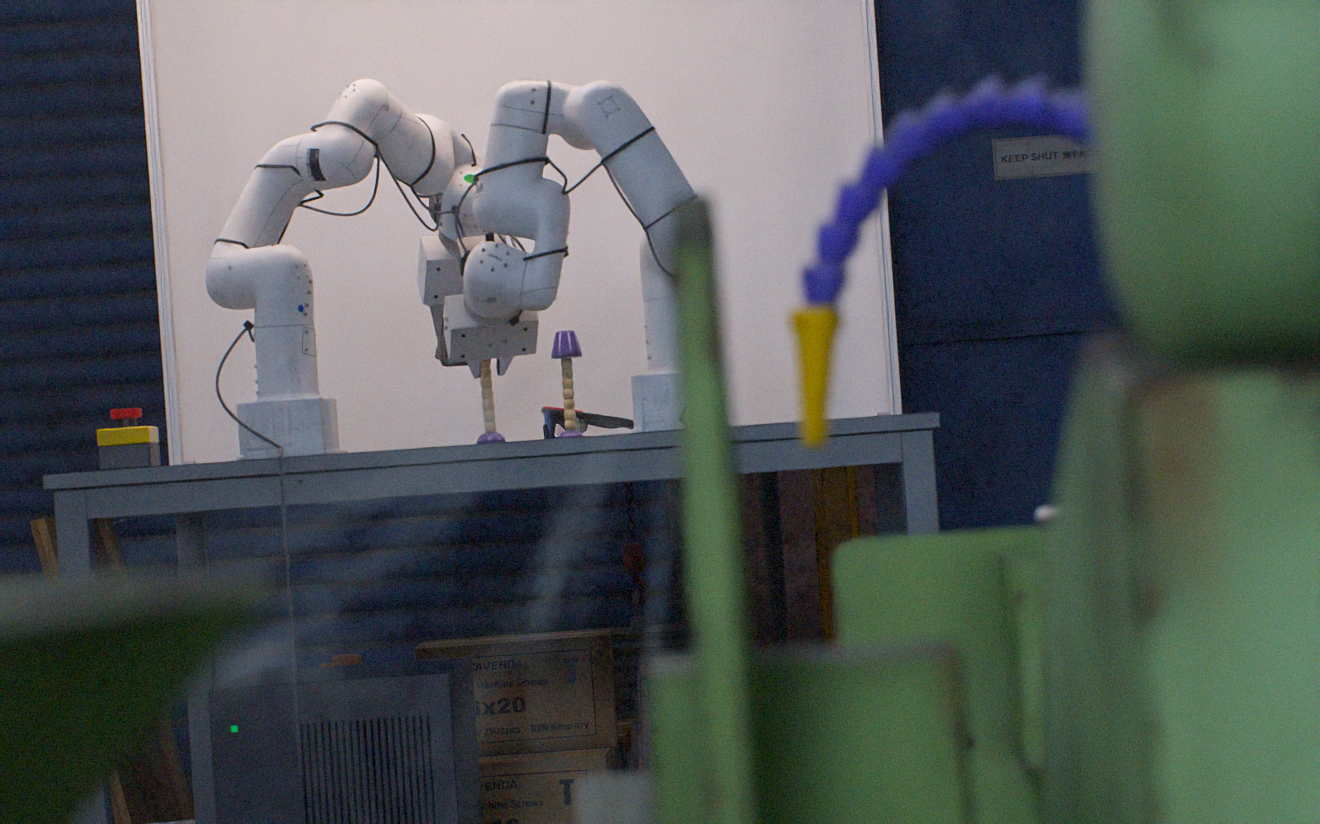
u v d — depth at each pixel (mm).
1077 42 7643
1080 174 7640
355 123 4203
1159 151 906
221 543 7645
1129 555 933
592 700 5226
